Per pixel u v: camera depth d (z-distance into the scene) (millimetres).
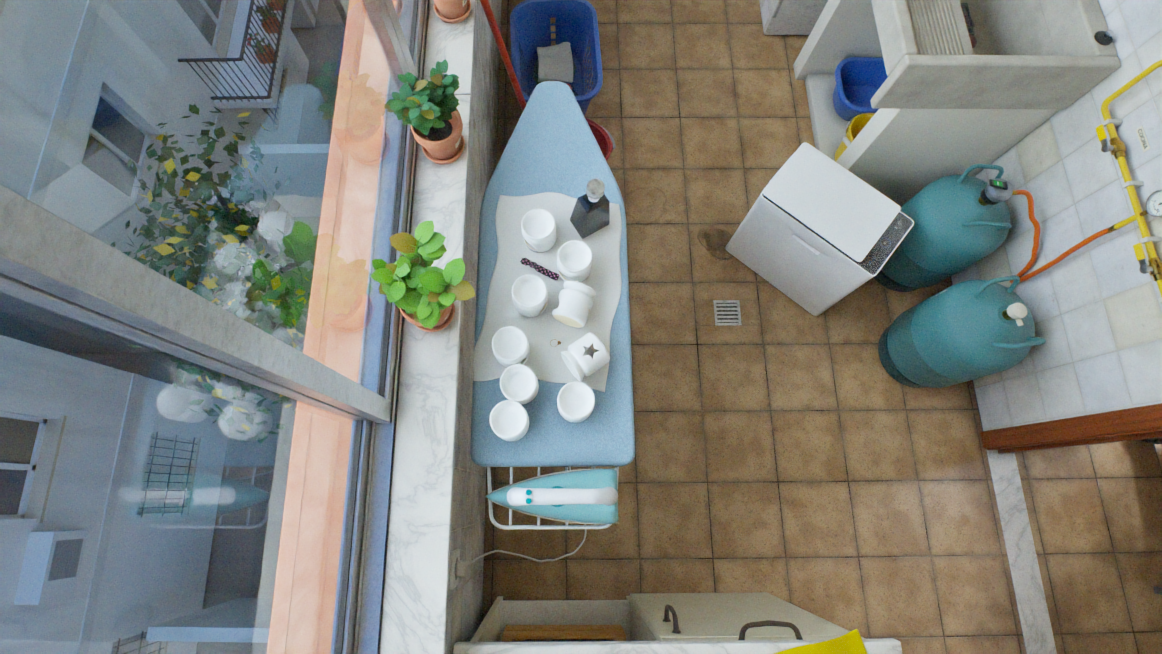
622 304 1379
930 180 2191
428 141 1259
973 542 2020
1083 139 1707
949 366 1866
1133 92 1550
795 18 2546
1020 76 1622
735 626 1414
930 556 2009
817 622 1447
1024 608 1957
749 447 2120
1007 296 1787
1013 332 1737
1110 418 1612
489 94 2237
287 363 734
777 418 2150
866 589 1978
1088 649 1918
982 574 1989
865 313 2267
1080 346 1723
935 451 2112
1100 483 2075
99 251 431
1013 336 1740
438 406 1198
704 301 2284
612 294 1385
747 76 2593
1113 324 1617
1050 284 1831
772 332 2246
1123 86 1540
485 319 1368
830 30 2305
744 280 2309
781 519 2048
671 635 1330
